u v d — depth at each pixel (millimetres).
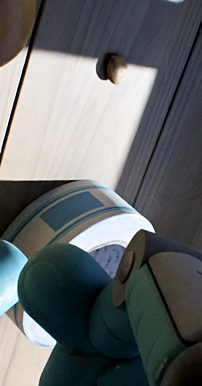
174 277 172
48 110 528
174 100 617
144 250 190
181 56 589
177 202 712
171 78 597
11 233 568
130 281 188
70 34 499
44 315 218
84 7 493
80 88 536
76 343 224
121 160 617
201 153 690
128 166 628
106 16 511
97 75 540
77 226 554
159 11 542
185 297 161
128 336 207
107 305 208
